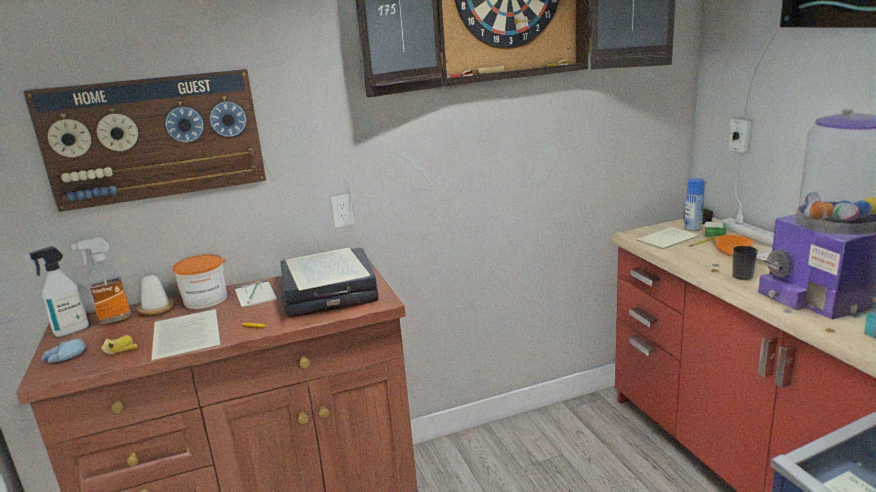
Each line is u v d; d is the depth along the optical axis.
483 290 2.579
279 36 2.024
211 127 2.019
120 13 1.856
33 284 1.995
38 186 1.917
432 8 2.072
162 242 2.091
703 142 2.664
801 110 2.198
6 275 1.960
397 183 2.312
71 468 1.766
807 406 1.839
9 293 1.979
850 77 2.010
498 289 2.603
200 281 1.995
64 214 1.965
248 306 2.021
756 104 2.372
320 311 1.949
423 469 2.529
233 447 1.919
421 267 2.450
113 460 1.802
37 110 1.840
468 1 2.178
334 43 2.089
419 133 2.283
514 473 2.471
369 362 1.992
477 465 2.529
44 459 2.172
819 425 1.812
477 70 2.255
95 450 1.774
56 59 1.836
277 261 2.245
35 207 1.932
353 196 2.269
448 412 2.687
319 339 1.908
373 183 2.280
